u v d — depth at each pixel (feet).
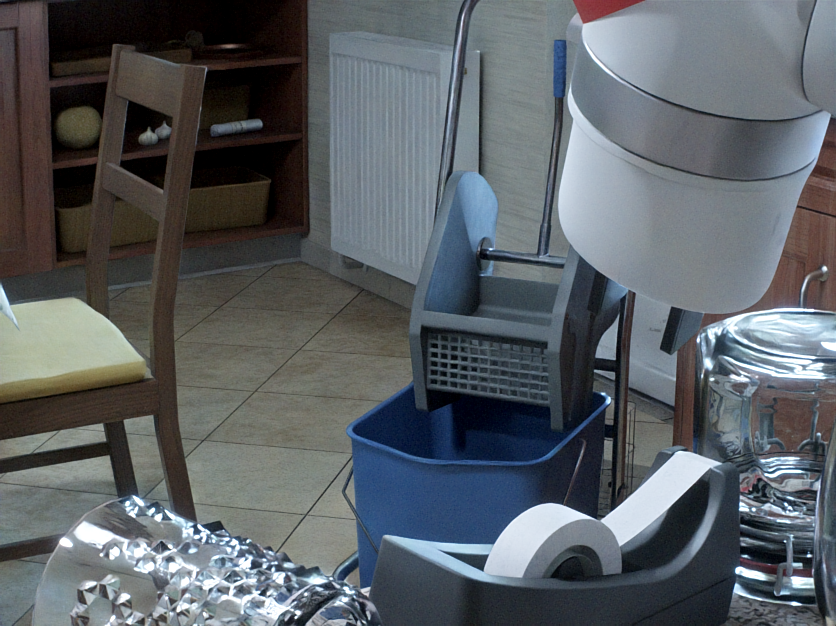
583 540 1.980
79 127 14.584
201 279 15.414
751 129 1.447
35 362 7.967
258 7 15.874
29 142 13.953
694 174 1.481
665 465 2.143
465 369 8.308
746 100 1.425
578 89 1.531
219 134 15.291
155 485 10.477
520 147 12.613
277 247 15.918
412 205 13.248
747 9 1.345
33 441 11.210
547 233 8.221
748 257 1.575
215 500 10.248
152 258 15.212
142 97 8.294
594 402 8.111
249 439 11.297
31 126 13.918
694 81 1.419
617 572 2.040
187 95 7.724
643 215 1.571
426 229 13.131
